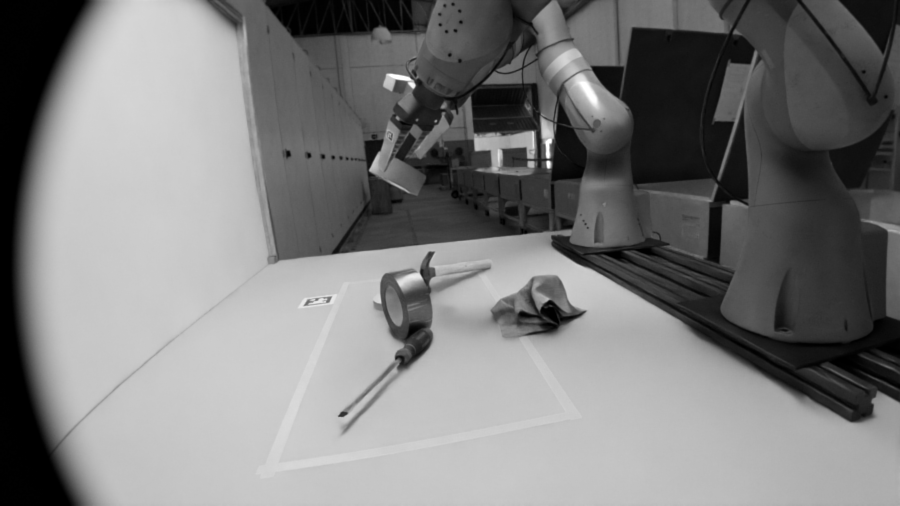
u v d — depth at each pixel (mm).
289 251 2790
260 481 467
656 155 3227
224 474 477
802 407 543
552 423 557
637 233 1348
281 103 2941
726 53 2887
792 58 542
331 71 17931
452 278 1266
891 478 399
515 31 772
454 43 692
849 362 607
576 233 1386
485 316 947
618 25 15043
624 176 1334
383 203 9290
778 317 649
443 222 7493
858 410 496
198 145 1120
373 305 1068
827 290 608
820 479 417
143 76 851
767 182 666
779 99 591
